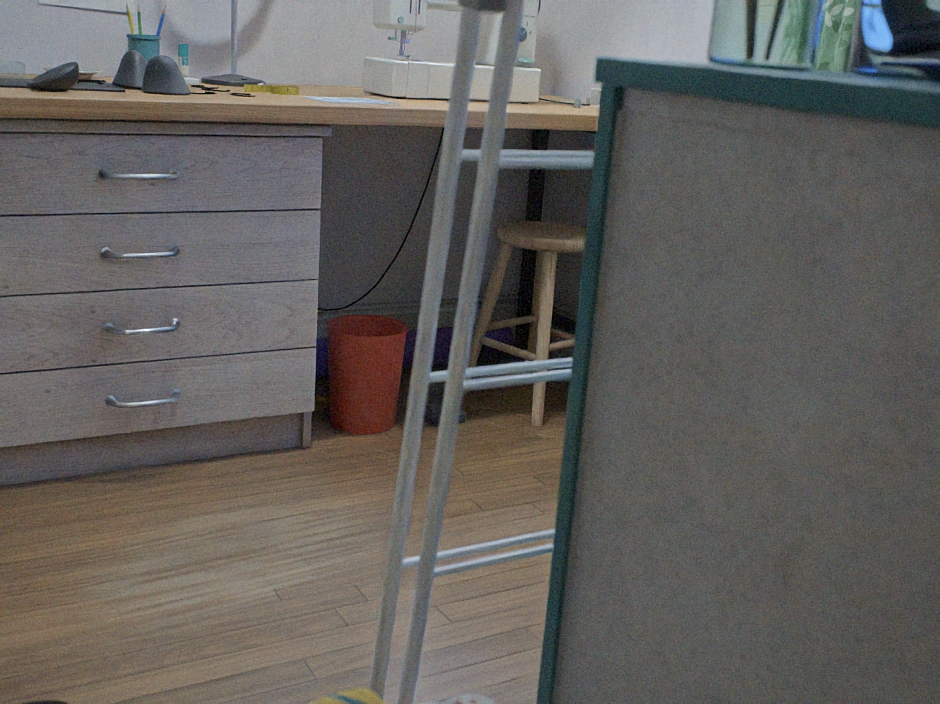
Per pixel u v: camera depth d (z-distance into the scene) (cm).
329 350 243.5
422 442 242.8
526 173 313.3
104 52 246.0
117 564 179.5
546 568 189.5
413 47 284.1
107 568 178.0
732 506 75.8
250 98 211.9
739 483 74.9
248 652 157.6
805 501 69.7
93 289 200.1
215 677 151.0
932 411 60.6
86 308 200.5
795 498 70.4
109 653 154.6
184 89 205.9
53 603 166.3
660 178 79.7
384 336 237.7
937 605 61.4
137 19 247.5
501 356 303.7
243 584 176.4
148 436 217.2
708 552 78.4
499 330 302.0
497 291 267.8
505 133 305.8
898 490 63.1
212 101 198.1
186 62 249.0
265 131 206.7
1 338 194.3
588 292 86.8
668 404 81.0
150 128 195.7
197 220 206.3
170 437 219.7
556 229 267.7
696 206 76.5
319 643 161.3
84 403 205.4
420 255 303.4
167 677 150.2
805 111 65.8
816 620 69.6
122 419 210.2
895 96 59.7
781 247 69.7
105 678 148.8
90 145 192.4
